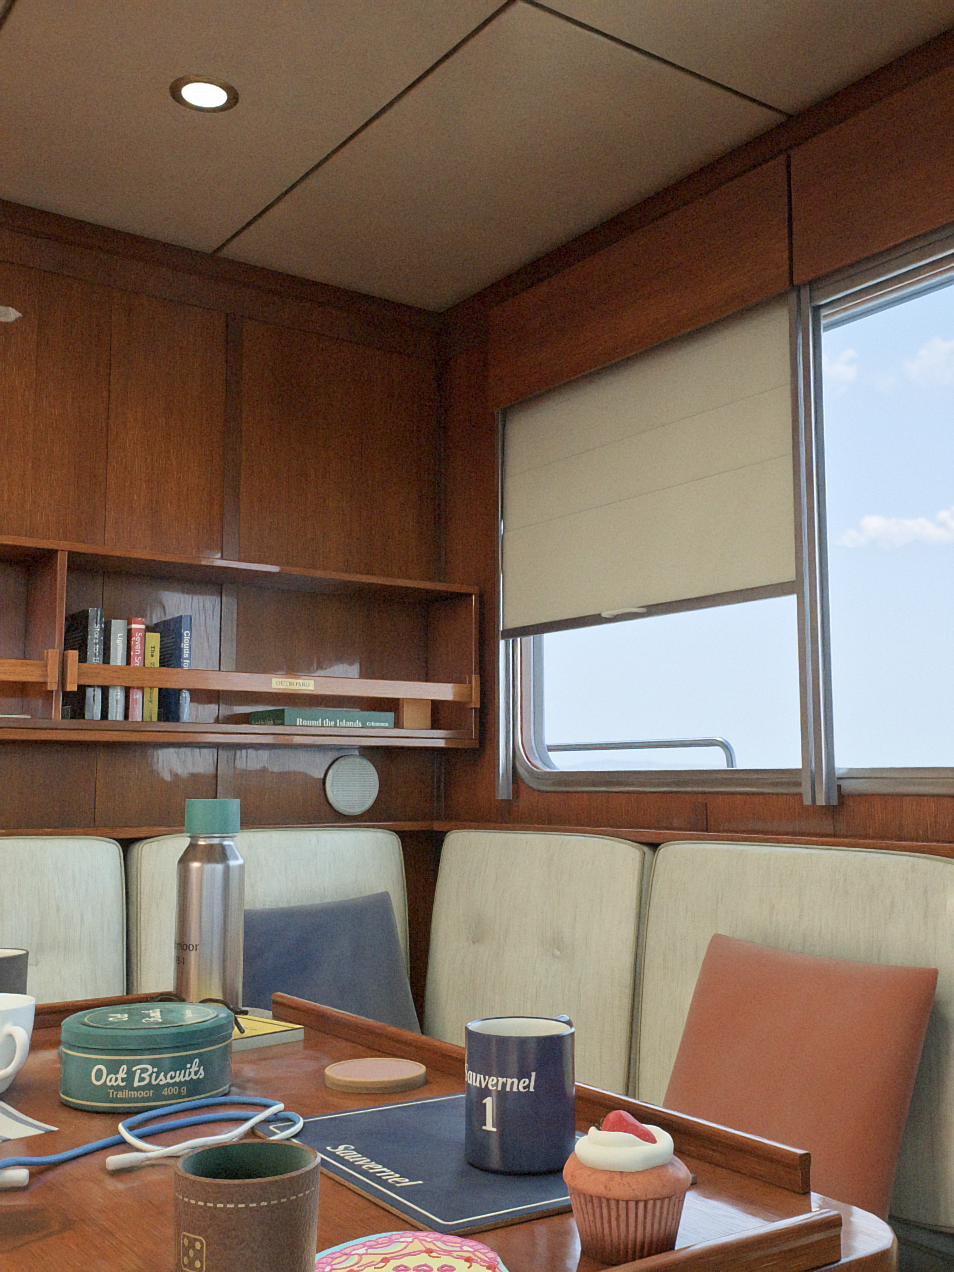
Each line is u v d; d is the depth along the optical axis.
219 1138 0.969
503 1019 0.967
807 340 1.920
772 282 1.963
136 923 2.217
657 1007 1.940
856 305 1.912
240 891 1.497
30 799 2.239
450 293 2.735
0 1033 1.122
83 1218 0.817
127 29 1.793
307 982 2.187
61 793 2.271
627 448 2.264
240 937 1.493
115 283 2.417
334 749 2.593
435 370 2.832
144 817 2.353
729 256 2.043
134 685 2.169
